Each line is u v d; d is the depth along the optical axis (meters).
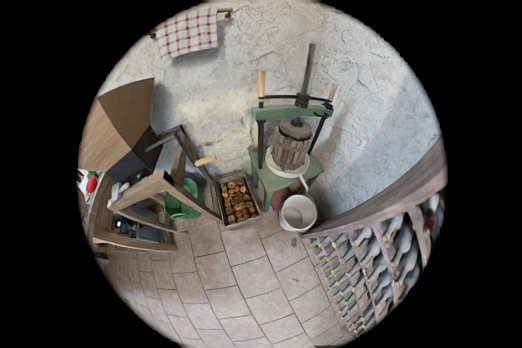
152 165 0.298
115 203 0.171
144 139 0.251
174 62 0.191
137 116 0.176
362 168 0.444
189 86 0.328
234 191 0.985
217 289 0.549
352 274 0.309
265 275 0.654
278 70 0.411
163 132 0.410
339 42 0.169
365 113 0.318
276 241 0.822
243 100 0.517
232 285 0.589
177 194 0.330
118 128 0.100
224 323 0.336
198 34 0.111
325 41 0.222
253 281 0.621
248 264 0.706
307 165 0.641
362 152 0.416
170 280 0.497
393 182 0.261
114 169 0.164
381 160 0.320
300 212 0.954
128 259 0.425
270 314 0.429
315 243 0.645
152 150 0.305
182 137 0.478
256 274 0.658
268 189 0.558
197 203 0.459
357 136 0.422
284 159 0.552
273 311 0.448
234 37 0.202
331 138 0.609
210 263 0.681
